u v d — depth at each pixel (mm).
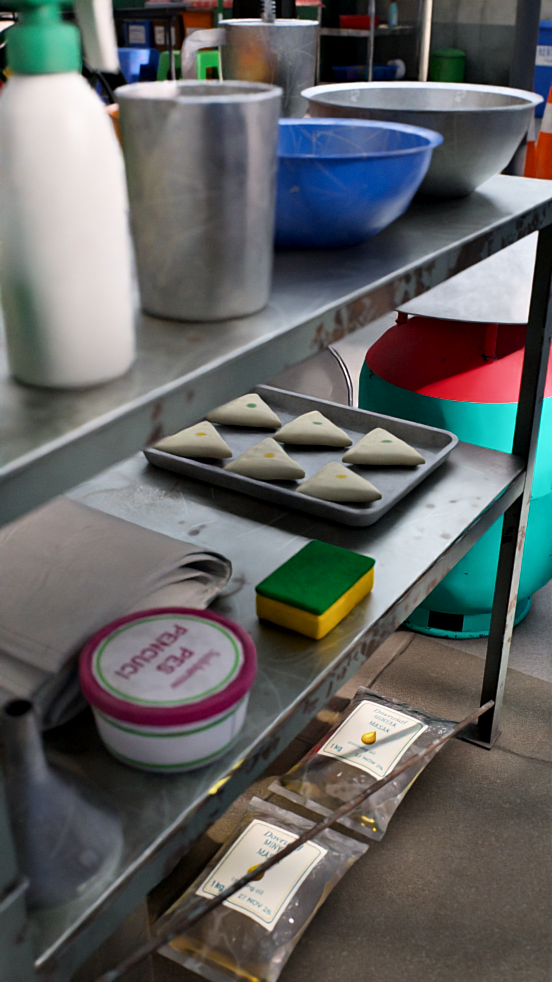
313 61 1017
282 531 970
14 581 778
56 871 580
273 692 756
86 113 450
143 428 499
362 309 667
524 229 894
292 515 998
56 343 483
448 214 850
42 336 482
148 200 562
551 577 1480
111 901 590
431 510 1008
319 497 1004
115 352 500
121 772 680
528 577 1415
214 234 563
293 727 747
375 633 839
